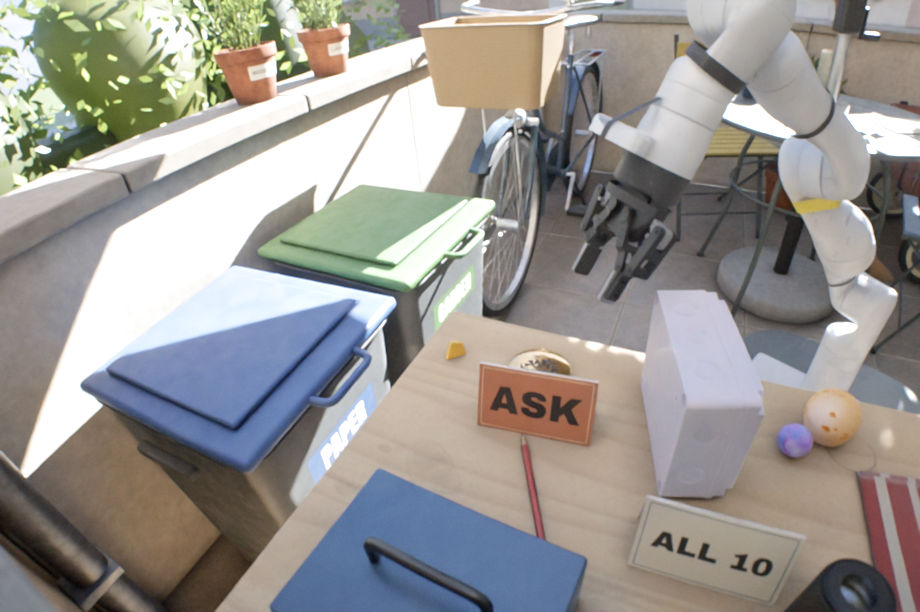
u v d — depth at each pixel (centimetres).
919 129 129.0
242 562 113.9
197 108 212.2
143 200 86.5
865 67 204.6
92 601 72.1
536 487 49.5
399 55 156.5
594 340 172.2
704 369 41.1
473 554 36.8
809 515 43.0
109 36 172.0
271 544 46.1
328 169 132.4
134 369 76.2
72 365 79.5
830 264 73.9
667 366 45.9
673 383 43.3
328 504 49.6
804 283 174.6
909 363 146.2
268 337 80.6
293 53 250.1
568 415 52.7
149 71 183.0
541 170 195.9
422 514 40.0
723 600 38.0
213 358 77.1
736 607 37.3
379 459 54.0
